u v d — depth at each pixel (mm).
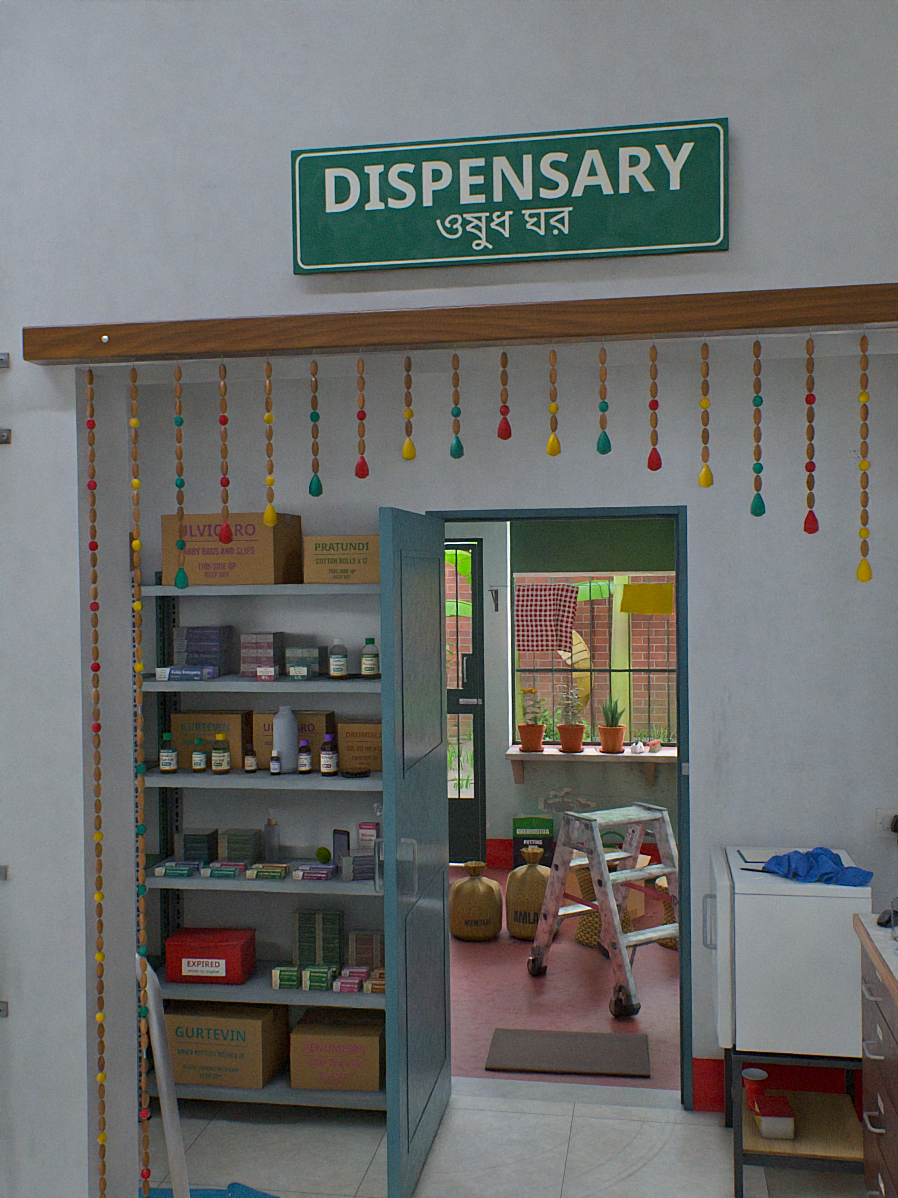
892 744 3900
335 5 1175
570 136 1124
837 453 3908
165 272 1211
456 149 1143
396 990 3324
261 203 1193
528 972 5429
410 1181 3465
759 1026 3453
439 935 3955
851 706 3919
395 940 3321
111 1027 1301
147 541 4315
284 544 4002
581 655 11474
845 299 1069
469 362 1227
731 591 3974
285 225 1189
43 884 1249
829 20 1099
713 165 1103
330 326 1149
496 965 5530
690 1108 4036
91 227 1223
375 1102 3871
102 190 1220
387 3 1167
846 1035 3413
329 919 4140
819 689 3934
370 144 1173
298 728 4086
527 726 7149
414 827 3562
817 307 1073
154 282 1213
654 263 1130
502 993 5164
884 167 1093
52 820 1246
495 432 4094
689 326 1092
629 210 1117
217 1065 3991
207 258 1203
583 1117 3993
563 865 5226
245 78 1192
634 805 5410
